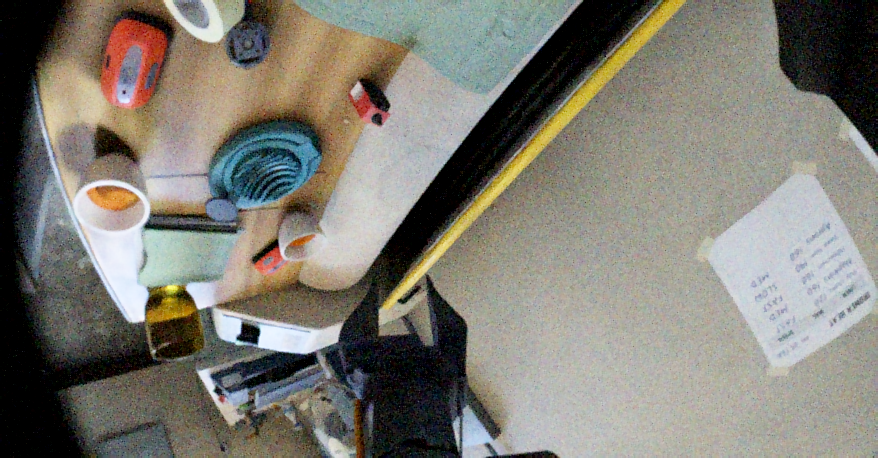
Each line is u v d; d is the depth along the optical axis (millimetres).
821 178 322
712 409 434
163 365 1481
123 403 1051
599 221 558
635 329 527
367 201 374
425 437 149
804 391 329
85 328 844
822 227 324
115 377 1104
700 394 451
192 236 229
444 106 307
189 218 224
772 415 361
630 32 304
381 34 226
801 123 334
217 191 217
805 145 334
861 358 266
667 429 485
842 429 267
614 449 553
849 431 256
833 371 299
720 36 393
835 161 304
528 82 433
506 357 707
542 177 619
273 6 151
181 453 1180
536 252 640
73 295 697
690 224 462
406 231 615
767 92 362
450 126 335
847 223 297
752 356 396
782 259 369
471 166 495
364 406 191
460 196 478
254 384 862
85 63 76
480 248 724
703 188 445
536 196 630
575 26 382
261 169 247
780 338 366
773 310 377
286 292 468
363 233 419
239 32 128
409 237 604
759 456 364
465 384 231
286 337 458
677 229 476
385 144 322
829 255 317
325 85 234
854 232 289
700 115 435
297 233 309
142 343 1354
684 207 467
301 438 1950
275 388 742
